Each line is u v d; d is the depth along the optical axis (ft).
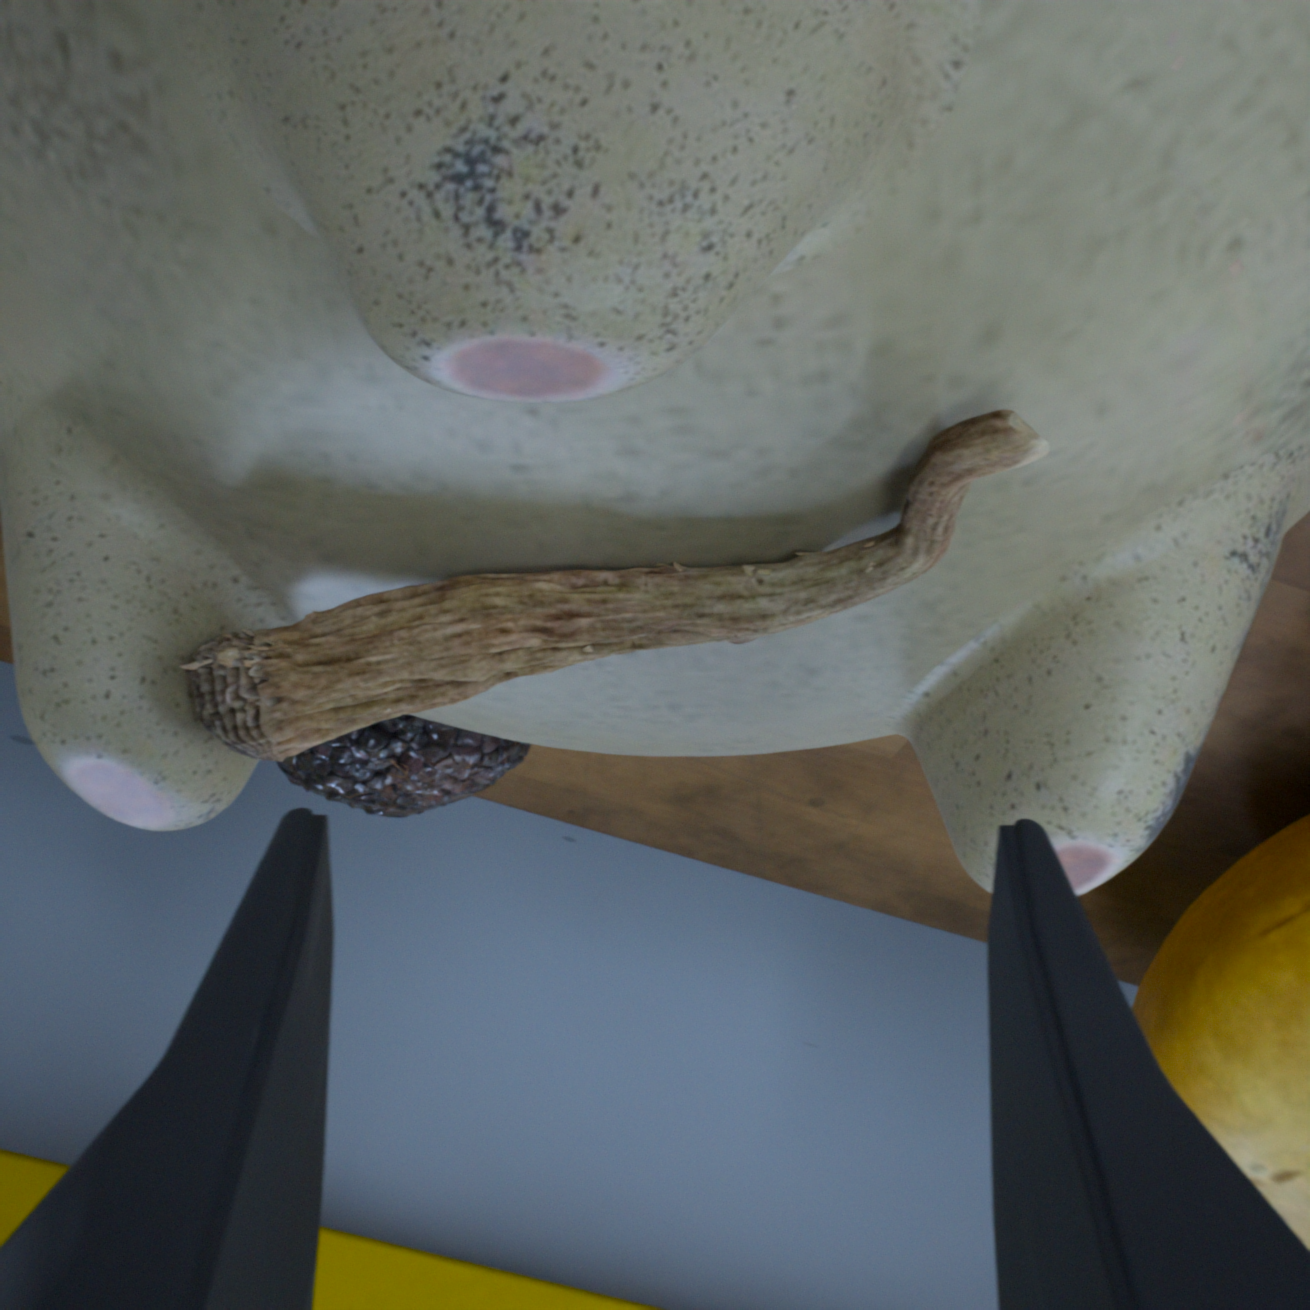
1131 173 0.912
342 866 2.263
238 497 1.027
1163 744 1.028
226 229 0.931
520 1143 2.196
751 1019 2.333
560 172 0.819
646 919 2.345
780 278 0.908
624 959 2.317
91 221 0.958
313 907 0.641
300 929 0.627
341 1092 2.161
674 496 0.991
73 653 1.035
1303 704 1.743
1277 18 0.915
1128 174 0.912
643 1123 2.245
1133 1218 0.552
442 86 0.830
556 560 1.030
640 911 2.347
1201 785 1.826
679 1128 2.255
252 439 0.996
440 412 0.965
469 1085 2.205
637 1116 2.247
